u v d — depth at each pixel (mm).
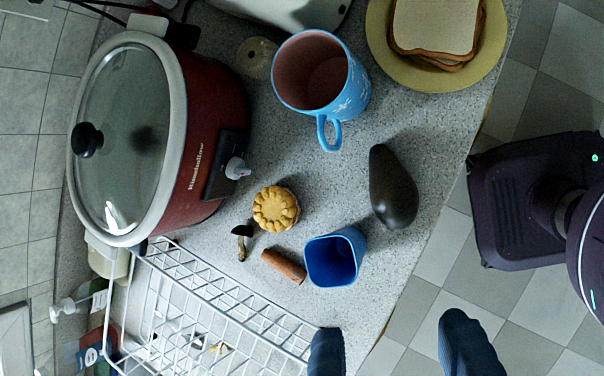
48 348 701
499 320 1268
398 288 495
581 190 737
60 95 525
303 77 479
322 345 210
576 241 481
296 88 462
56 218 620
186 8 566
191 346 646
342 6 433
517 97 1157
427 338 1387
